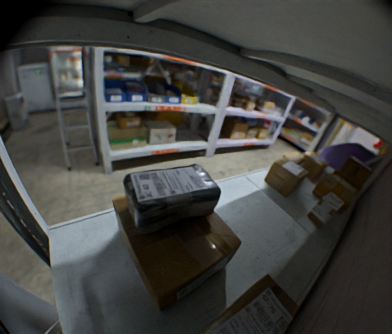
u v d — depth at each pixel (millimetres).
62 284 250
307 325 269
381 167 800
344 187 682
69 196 1138
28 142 1464
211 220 350
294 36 149
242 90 2423
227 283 360
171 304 295
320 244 535
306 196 771
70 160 1453
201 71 1837
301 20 105
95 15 153
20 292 339
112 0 129
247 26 170
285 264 438
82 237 339
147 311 272
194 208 291
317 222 613
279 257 452
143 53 995
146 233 263
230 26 189
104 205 1187
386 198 450
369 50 95
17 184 214
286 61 258
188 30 247
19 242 733
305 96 610
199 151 2298
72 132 1870
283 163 707
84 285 266
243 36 223
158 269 241
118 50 883
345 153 1181
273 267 422
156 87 1477
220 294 336
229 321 210
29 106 1944
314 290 413
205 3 98
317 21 95
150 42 219
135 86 1226
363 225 490
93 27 156
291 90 529
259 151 2938
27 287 591
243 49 315
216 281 357
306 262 460
